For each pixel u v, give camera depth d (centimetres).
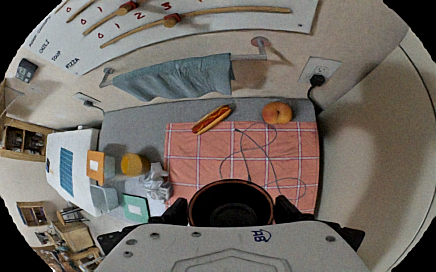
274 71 33.6
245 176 46.1
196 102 53.2
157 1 10.1
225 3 12.1
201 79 29.0
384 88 15.3
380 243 8.6
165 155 51.5
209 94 50.5
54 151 70.5
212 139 49.8
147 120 55.5
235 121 49.6
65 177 62.1
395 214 9.4
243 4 12.1
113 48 19.3
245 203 18.4
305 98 48.5
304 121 46.0
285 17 13.8
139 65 29.4
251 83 41.5
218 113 47.9
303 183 42.3
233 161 47.5
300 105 47.1
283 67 31.1
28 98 22.7
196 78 28.5
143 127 55.3
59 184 63.7
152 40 19.9
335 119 39.4
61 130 109.0
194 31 18.9
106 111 62.8
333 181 38.8
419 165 7.3
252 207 17.8
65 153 65.0
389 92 14.1
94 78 30.5
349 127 31.6
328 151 44.8
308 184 42.2
